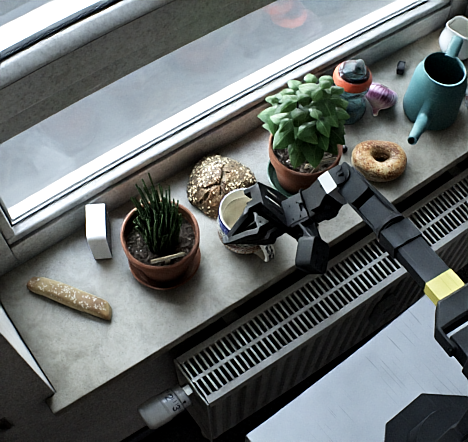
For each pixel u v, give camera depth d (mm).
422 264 975
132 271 1230
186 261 1152
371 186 1041
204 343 1288
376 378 1309
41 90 909
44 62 871
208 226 1294
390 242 996
